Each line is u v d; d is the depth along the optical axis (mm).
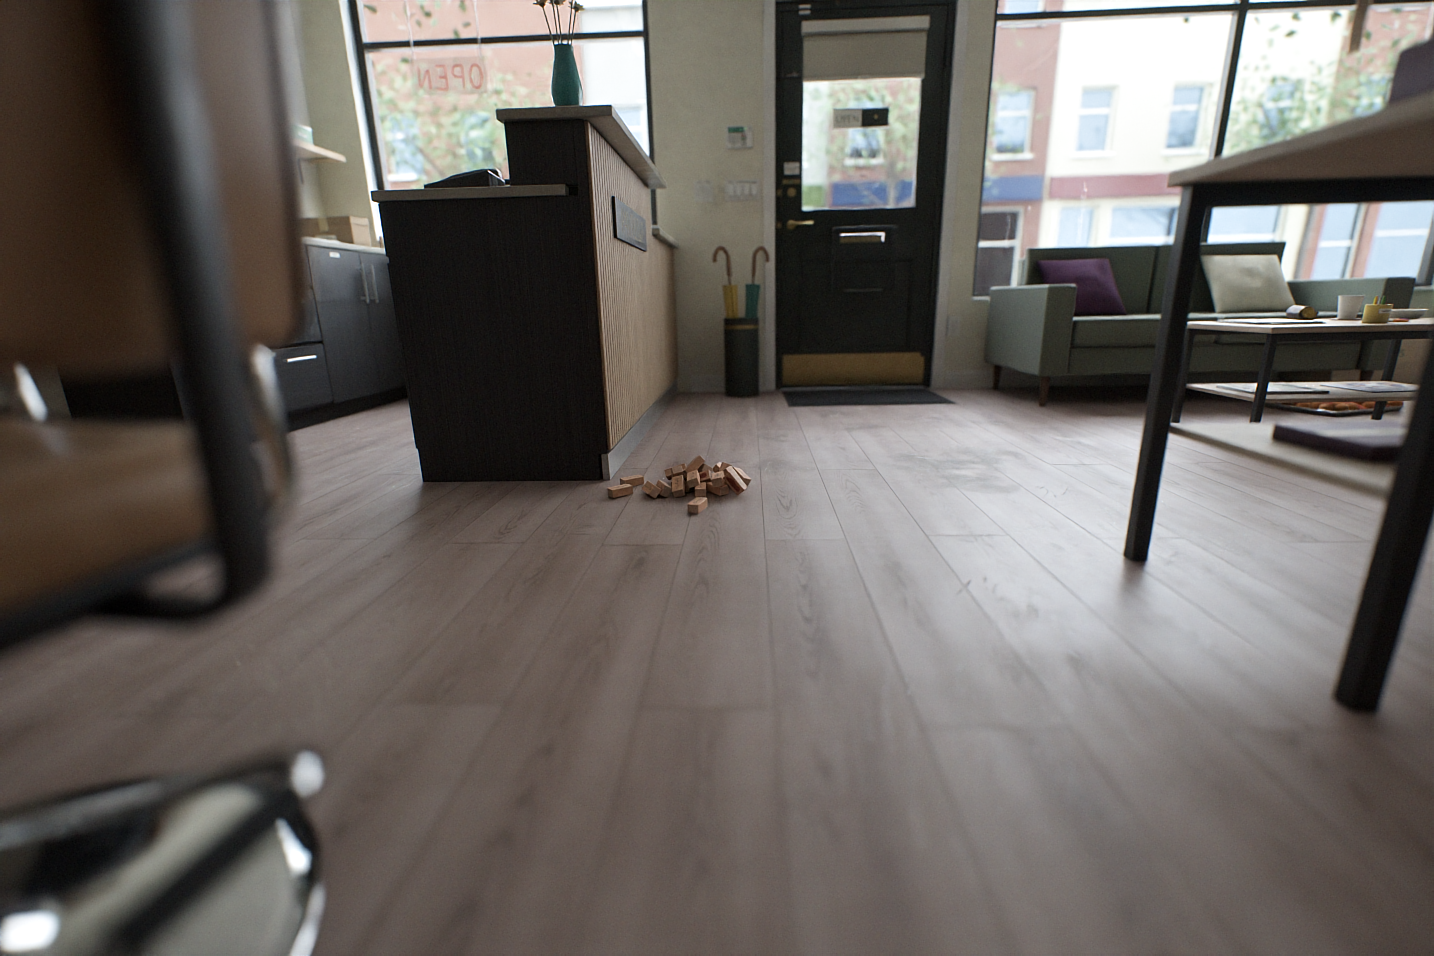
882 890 634
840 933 592
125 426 573
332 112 3790
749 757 822
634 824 721
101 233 351
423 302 1989
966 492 1900
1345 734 838
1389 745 816
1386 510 829
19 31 303
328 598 1302
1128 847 676
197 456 391
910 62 3569
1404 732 839
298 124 458
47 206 325
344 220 3558
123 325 371
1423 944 569
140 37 337
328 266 3286
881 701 929
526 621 1189
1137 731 853
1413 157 993
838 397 3720
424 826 725
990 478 2038
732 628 1146
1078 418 2970
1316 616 1139
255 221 437
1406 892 618
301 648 1112
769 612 1201
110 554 441
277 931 576
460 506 1881
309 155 3611
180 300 369
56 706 964
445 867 671
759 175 3777
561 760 824
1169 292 1253
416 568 1442
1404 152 953
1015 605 1205
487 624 1181
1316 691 929
